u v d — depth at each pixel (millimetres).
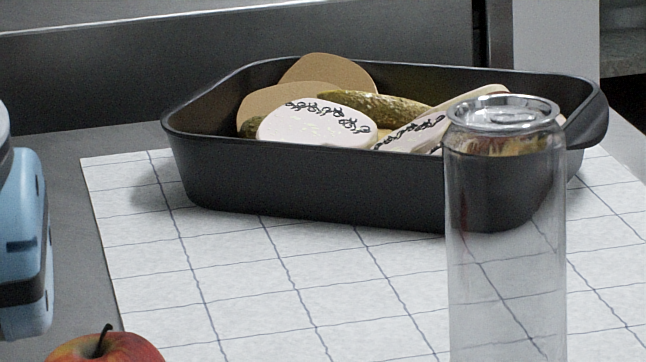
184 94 1684
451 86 1449
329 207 1304
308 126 1367
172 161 1463
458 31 1720
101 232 1322
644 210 1306
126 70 1666
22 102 1655
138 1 1711
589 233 1269
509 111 984
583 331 1119
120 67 1664
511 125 951
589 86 1386
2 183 822
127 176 1434
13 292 820
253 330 1147
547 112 981
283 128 1364
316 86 1463
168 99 1683
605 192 1344
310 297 1188
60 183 1438
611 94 4636
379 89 1474
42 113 1662
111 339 998
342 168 1283
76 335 1163
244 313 1172
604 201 1327
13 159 834
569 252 1237
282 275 1227
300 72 1483
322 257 1254
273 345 1124
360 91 1409
